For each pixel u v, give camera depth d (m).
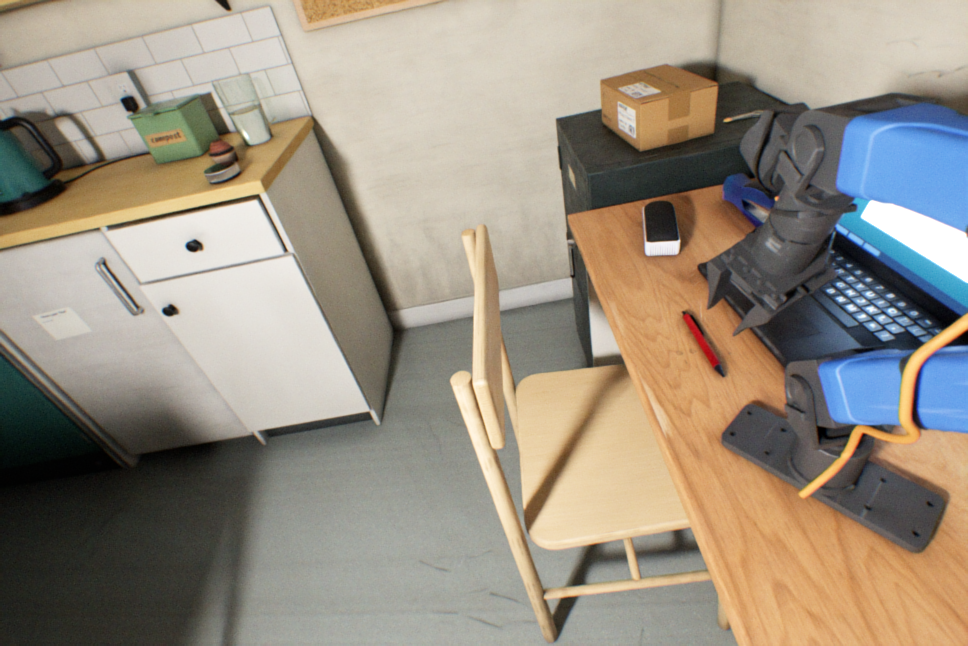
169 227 1.171
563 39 1.470
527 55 1.489
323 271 1.423
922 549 0.439
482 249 0.797
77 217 1.154
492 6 1.405
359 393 1.556
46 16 1.333
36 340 1.372
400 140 1.614
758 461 0.534
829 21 1.015
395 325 2.061
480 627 1.130
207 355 1.417
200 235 1.190
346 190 1.703
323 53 1.444
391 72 1.489
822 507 0.491
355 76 1.488
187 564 1.387
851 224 0.765
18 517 1.629
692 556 1.168
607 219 1.020
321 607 1.228
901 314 0.650
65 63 1.397
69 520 1.583
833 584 0.436
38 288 1.272
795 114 0.438
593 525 0.807
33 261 1.225
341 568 1.301
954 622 0.397
